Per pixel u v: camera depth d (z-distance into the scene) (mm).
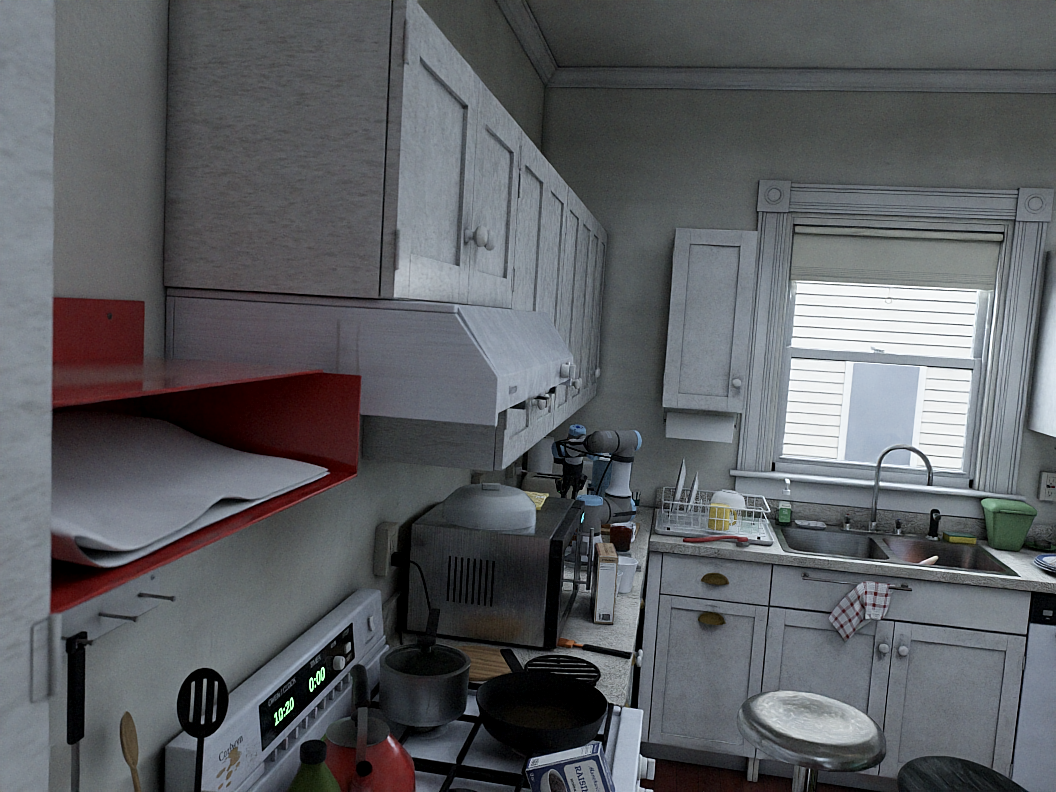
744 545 3283
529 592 2139
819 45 3304
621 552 3123
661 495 3895
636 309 3865
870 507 3736
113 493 802
